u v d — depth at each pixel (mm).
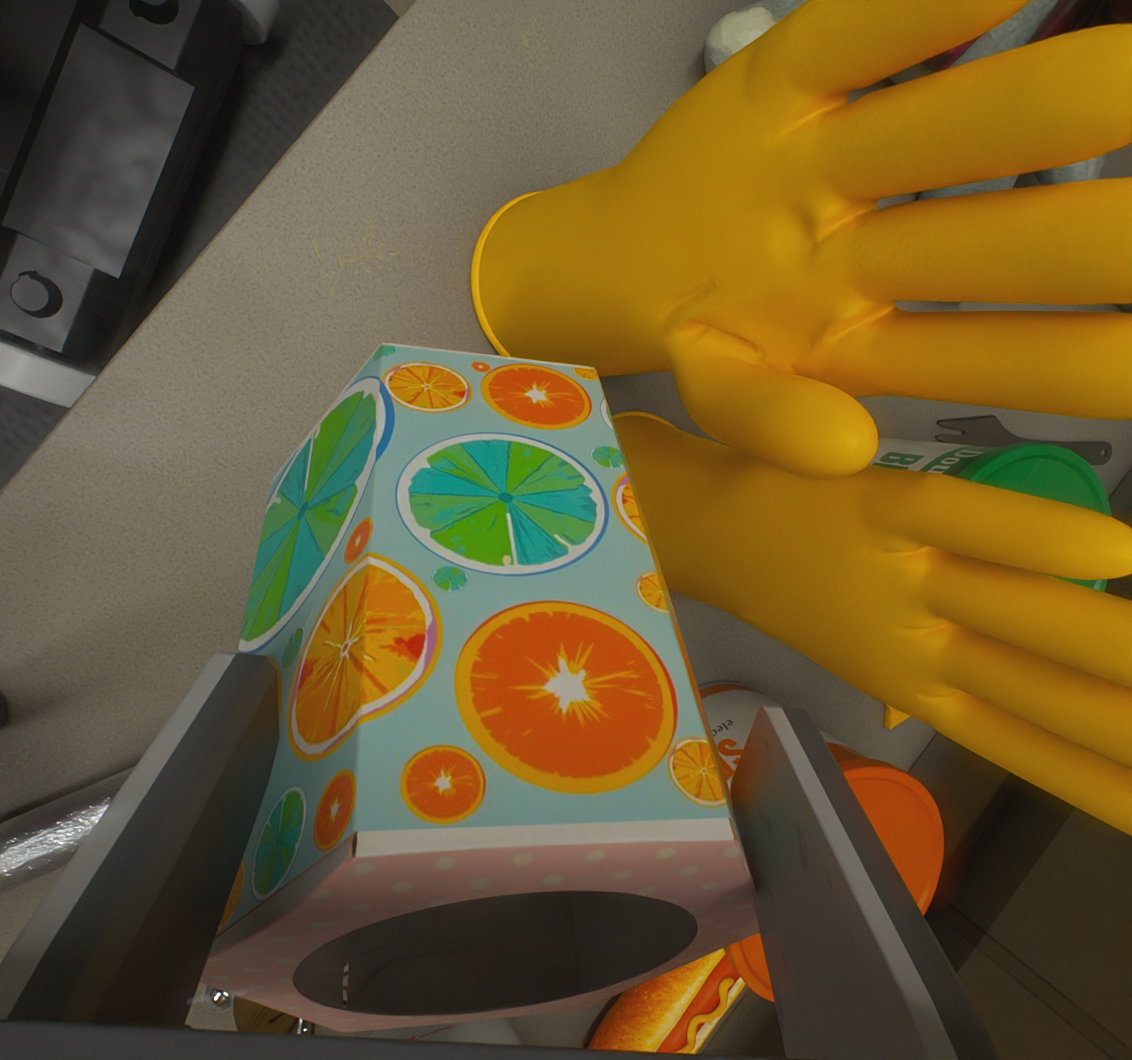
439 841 94
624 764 107
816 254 189
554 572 131
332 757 104
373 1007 153
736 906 119
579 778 104
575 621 124
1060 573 175
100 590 337
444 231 356
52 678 337
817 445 180
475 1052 56
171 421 333
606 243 258
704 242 218
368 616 116
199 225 1091
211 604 355
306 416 352
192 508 343
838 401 181
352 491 144
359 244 344
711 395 225
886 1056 78
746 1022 526
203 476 342
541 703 111
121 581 339
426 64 339
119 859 78
